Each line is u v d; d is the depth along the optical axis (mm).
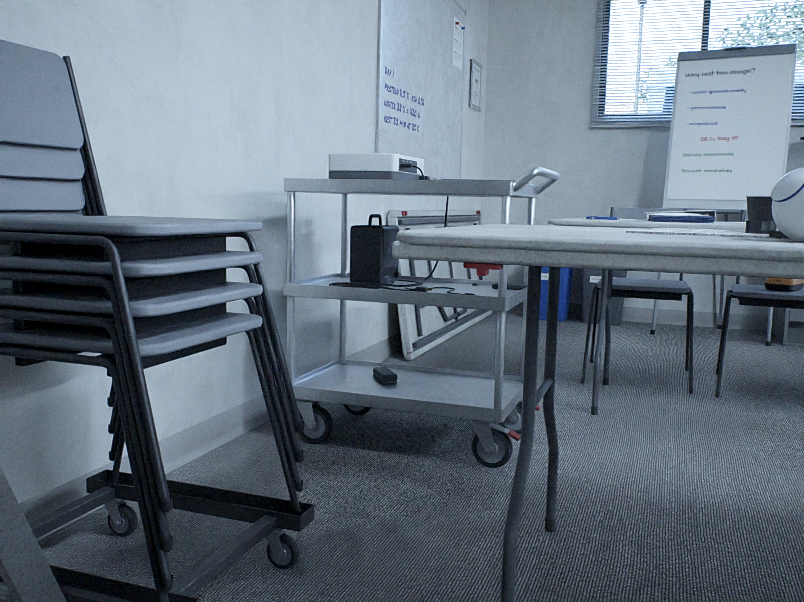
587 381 3472
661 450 2501
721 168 4655
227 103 2385
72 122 1633
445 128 4595
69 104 1635
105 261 1254
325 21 3000
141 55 1992
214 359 2406
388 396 2404
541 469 2293
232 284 1550
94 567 1623
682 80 4809
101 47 1854
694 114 4757
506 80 5482
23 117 1508
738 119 4631
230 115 2406
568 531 1859
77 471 1866
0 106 1460
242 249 2523
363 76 3393
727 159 4643
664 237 1254
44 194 1564
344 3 3156
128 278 1299
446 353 4049
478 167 5479
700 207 4704
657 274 5274
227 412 2492
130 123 1969
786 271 1052
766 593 1579
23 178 1521
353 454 2390
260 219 2621
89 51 1817
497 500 2044
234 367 2522
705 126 4720
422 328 4064
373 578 1603
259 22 2535
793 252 1043
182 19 2146
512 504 1369
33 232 1354
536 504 2023
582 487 2154
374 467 2277
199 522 1861
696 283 5195
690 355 3304
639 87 5154
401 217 3903
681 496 2103
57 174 1586
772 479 2254
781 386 3462
